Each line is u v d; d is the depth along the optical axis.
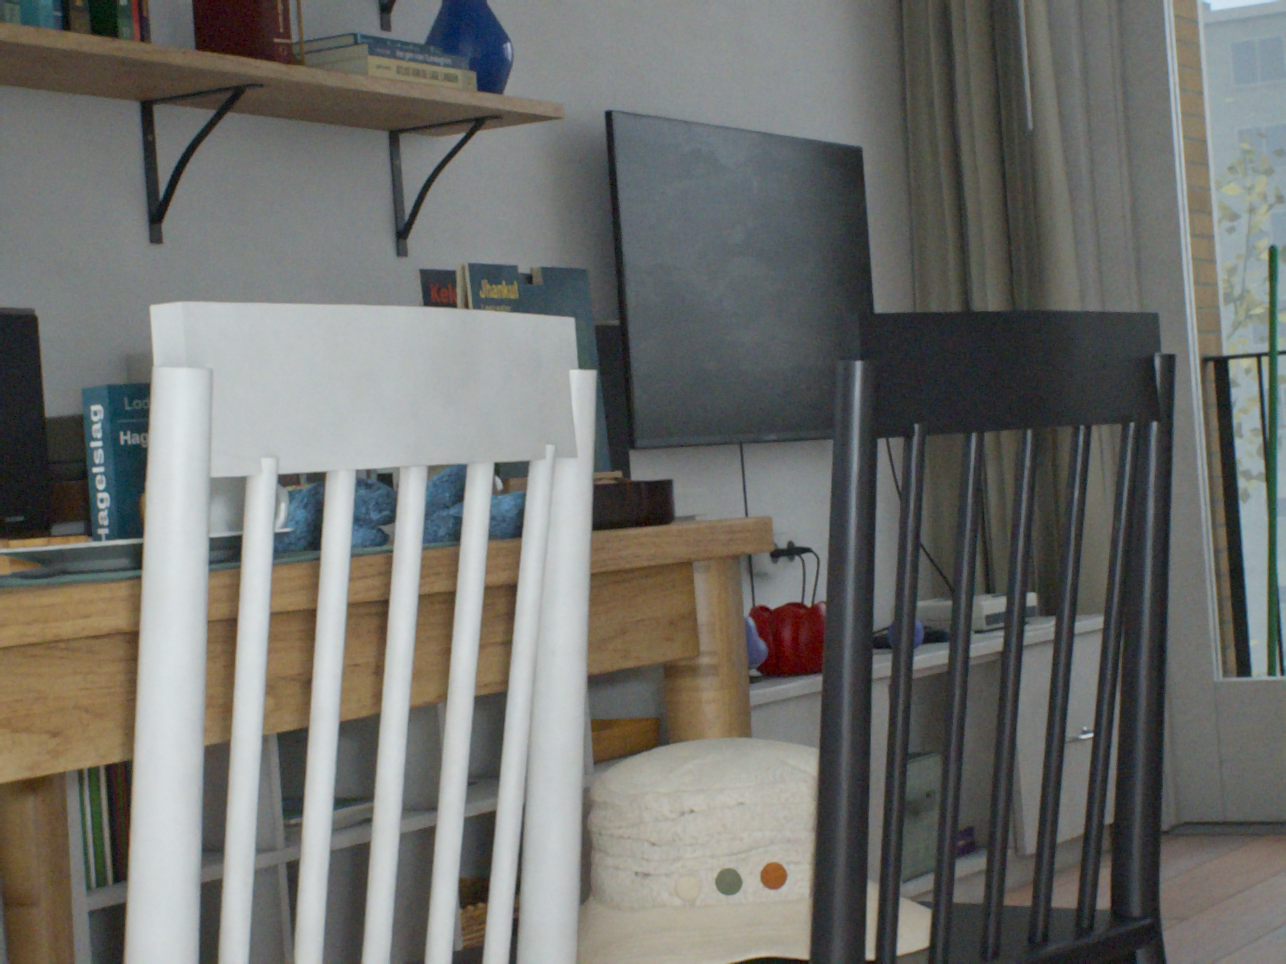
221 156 4.038
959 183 6.024
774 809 1.987
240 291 4.055
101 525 2.419
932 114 6.035
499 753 4.068
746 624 4.577
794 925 1.965
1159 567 2.051
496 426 1.479
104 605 1.717
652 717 4.351
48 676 1.730
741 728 2.443
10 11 3.384
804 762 2.018
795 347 5.340
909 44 6.035
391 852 1.435
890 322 1.784
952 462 6.029
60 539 2.320
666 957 1.953
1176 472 5.961
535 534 1.543
